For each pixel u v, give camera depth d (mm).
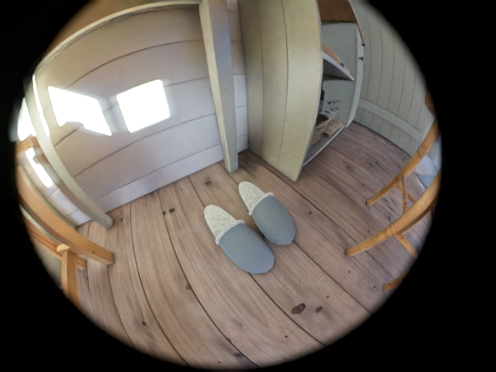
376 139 621
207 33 216
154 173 439
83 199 219
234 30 295
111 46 145
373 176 359
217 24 193
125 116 287
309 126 301
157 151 407
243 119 542
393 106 408
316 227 285
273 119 413
